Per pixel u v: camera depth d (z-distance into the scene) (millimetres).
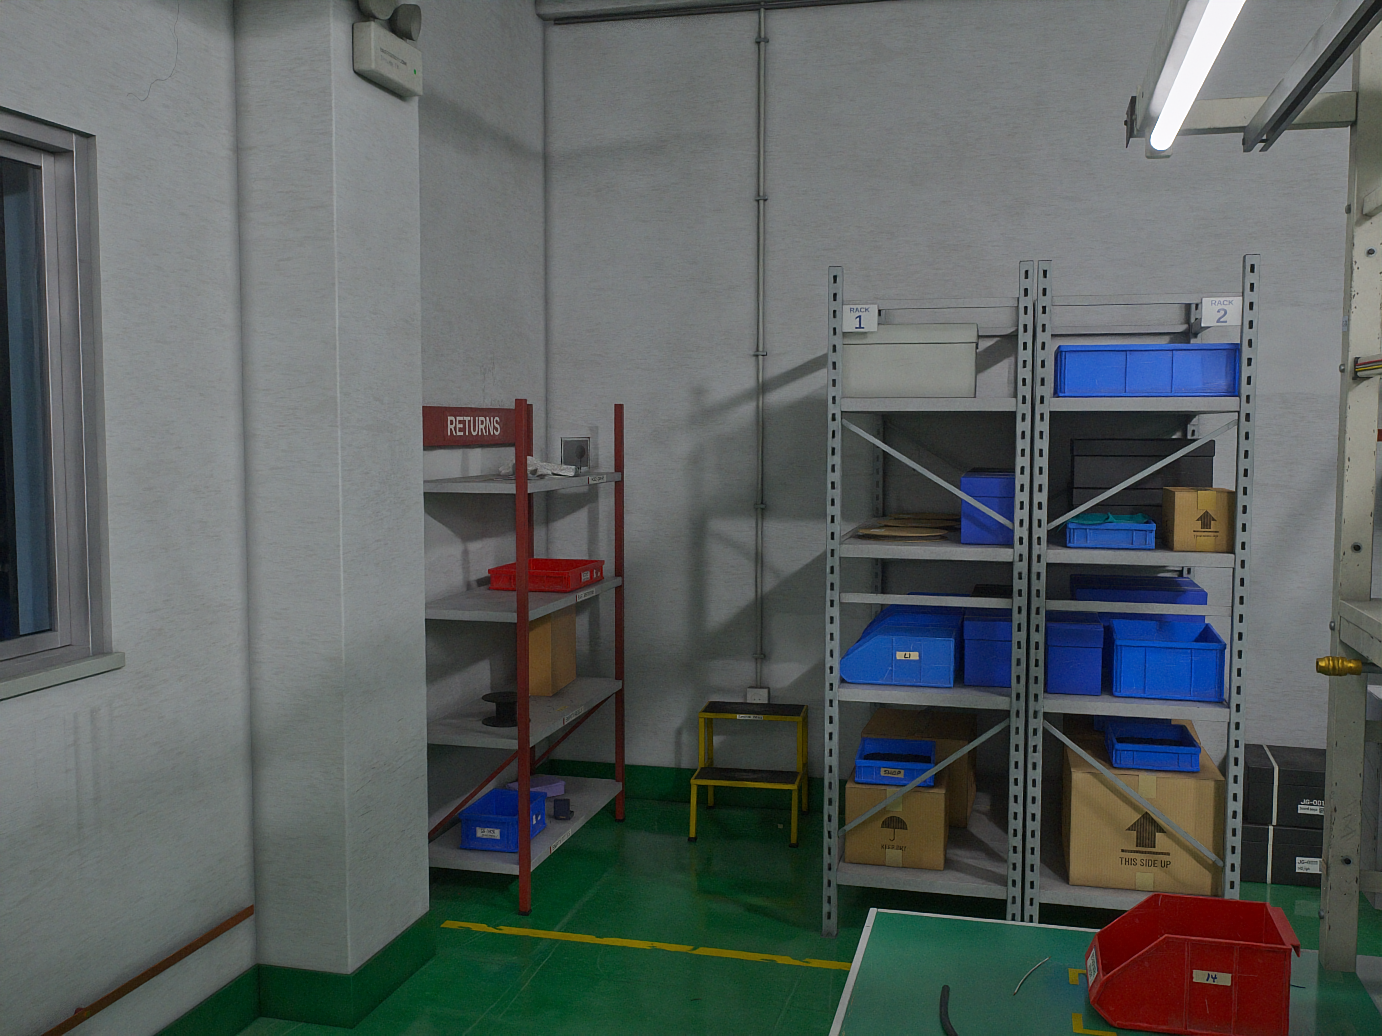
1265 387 4565
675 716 5199
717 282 5031
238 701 3219
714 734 5164
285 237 3150
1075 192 4678
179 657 2990
